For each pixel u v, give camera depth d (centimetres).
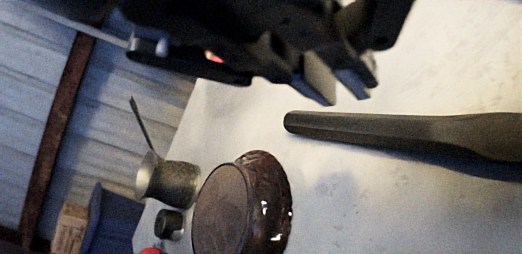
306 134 27.6
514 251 8.7
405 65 20.8
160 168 46.0
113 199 193.0
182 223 46.1
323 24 9.1
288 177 29.3
